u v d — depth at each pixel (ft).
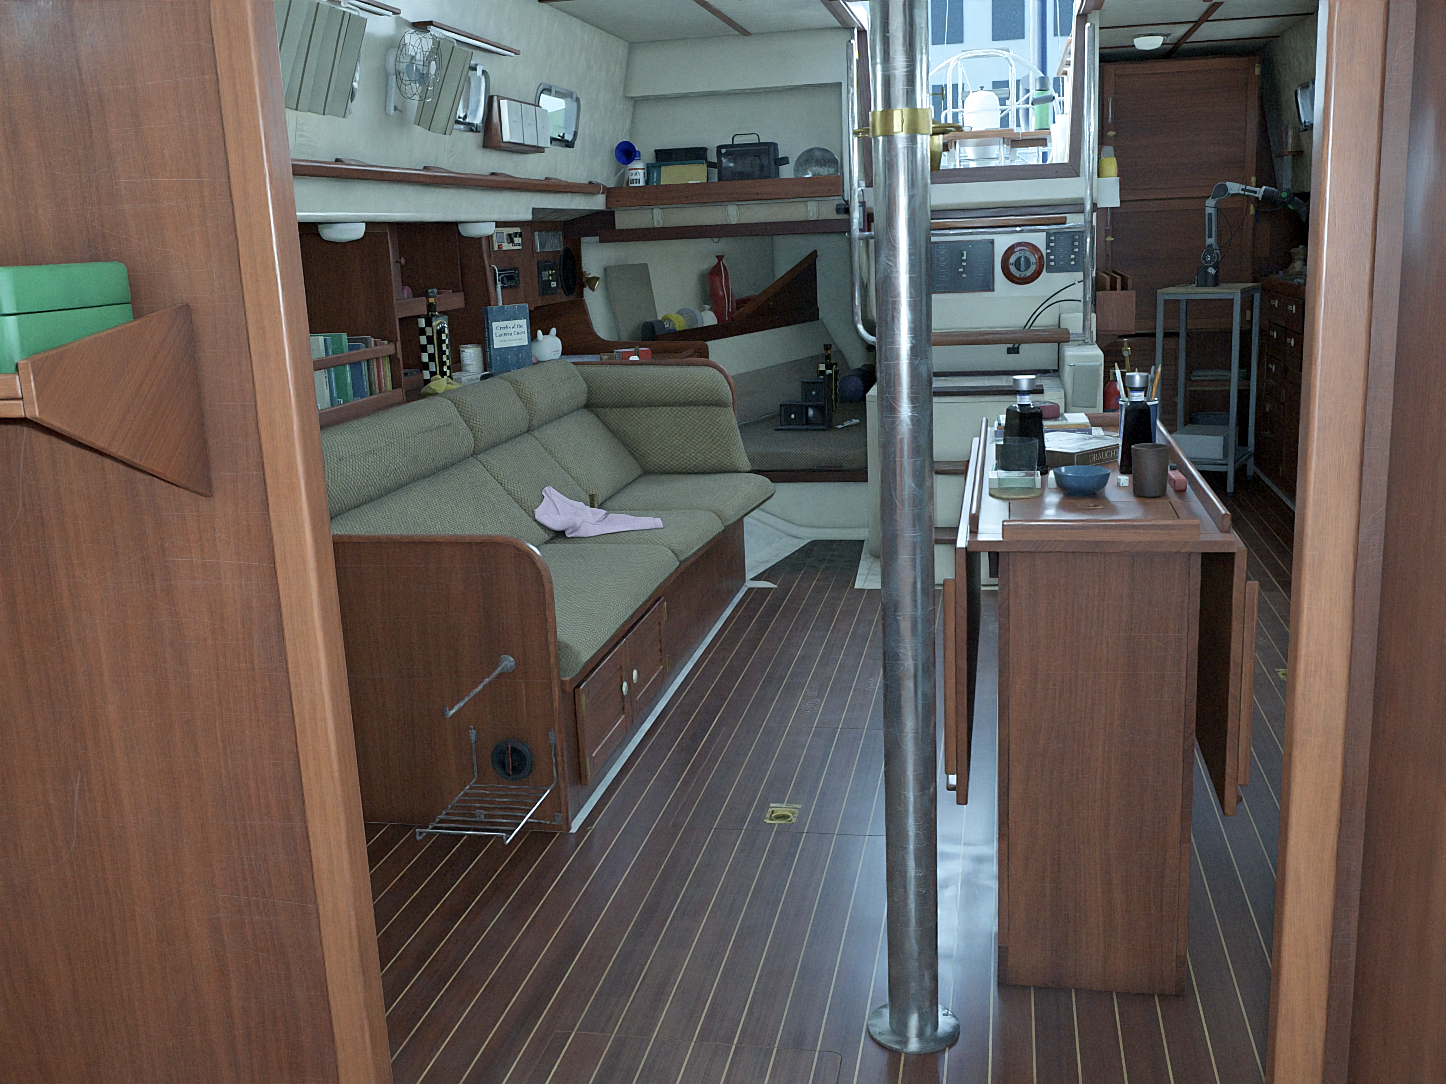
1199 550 6.406
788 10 15.572
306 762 4.277
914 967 6.624
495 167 13.941
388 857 9.016
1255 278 21.284
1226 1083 6.272
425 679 9.239
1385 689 3.494
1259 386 20.738
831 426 19.051
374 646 9.261
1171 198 21.041
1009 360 17.518
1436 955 3.066
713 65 17.485
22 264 4.128
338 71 9.824
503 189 14.281
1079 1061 6.492
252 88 3.813
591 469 13.771
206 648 4.303
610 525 12.253
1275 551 15.987
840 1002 7.086
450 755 9.333
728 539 14.693
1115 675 6.688
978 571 9.541
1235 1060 6.439
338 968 4.431
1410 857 3.270
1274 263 22.433
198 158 3.935
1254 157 20.644
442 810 9.444
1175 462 8.298
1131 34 18.925
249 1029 4.610
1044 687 6.773
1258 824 8.909
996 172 17.023
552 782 9.221
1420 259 3.201
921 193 5.835
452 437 11.433
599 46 16.451
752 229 17.813
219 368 4.073
